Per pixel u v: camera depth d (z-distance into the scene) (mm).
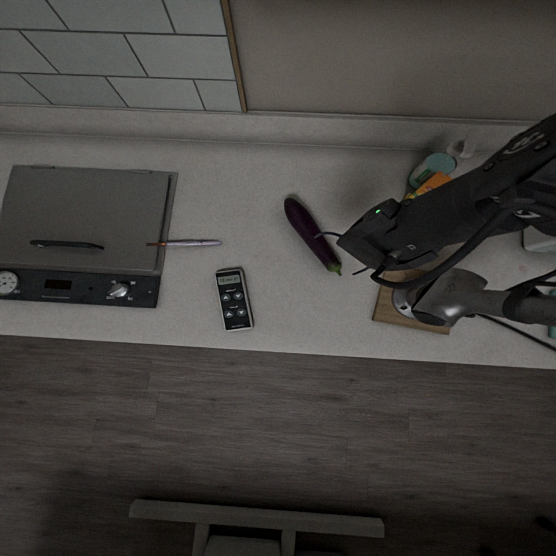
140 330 573
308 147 630
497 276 576
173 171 627
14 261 584
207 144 636
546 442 1305
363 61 425
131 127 604
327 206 607
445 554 1241
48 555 1271
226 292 560
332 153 626
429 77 447
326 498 1286
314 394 1358
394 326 564
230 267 590
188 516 1221
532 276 575
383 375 1365
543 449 1300
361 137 592
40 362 1407
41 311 583
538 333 557
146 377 1385
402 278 566
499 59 409
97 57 438
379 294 565
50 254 584
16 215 600
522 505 1266
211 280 586
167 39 401
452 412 1333
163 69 454
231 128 587
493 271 578
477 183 173
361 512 1274
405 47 399
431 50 401
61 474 1323
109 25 385
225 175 623
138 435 1344
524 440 1308
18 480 1323
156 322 575
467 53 402
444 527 1258
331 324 567
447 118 533
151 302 565
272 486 1298
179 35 394
